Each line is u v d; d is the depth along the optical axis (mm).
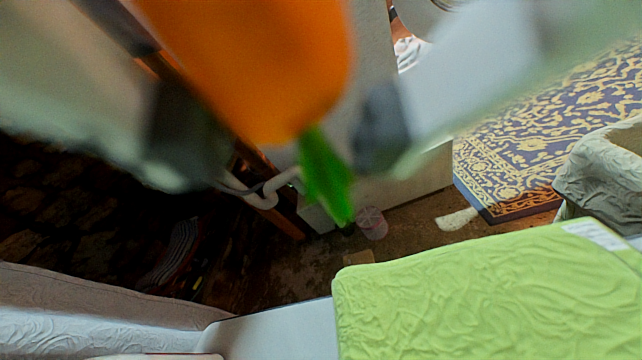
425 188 1019
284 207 1947
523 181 853
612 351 122
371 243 1120
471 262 180
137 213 2033
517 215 797
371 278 216
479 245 187
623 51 916
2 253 1309
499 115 1104
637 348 118
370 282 213
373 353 173
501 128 1052
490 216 849
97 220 1751
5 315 391
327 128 835
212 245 1750
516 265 164
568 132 862
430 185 1003
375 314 191
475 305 161
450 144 816
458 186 1007
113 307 557
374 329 183
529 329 141
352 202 1094
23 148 1557
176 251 1459
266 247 1731
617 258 142
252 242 1925
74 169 1742
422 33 608
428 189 1026
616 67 896
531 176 847
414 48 1425
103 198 1843
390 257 1007
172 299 668
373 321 188
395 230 1078
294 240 1554
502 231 800
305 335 255
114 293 562
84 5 659
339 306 212
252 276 1610
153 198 2211
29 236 1420
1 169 1434
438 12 566
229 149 52
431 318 173
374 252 1077
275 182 889
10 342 375
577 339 130
